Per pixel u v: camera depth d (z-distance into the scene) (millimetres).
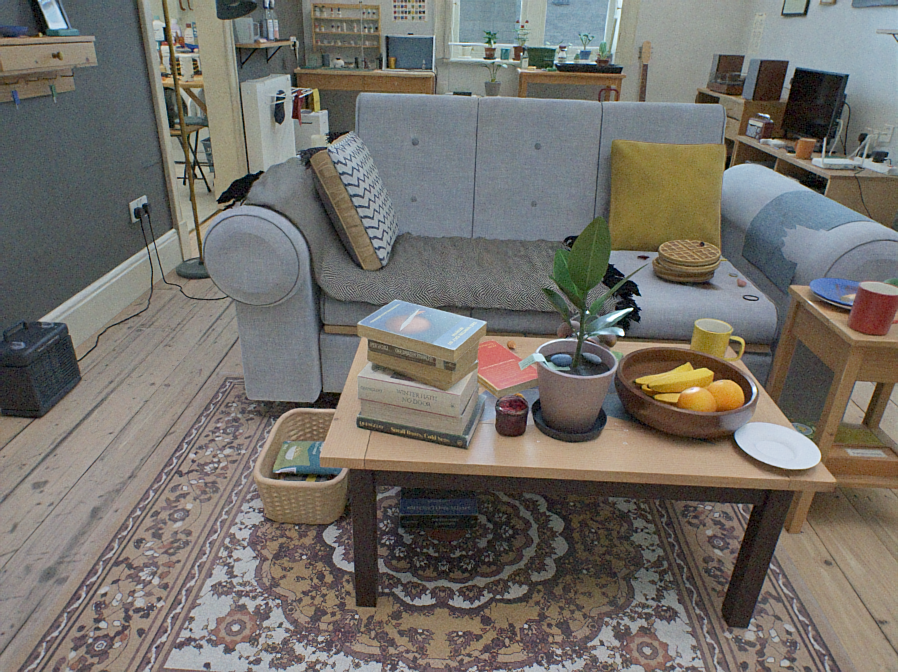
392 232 2001
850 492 1741
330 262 1824
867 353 1372
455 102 2233
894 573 1483
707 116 2207
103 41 2488
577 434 1189
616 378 1293
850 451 1566
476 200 2291
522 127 2234
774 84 4157
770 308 1785
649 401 1196
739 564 1284
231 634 1279
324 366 1911
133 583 1386
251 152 4065
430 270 1920
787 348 1651
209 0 3604
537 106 2225
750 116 4241
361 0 5310
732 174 2314
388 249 1942
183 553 1468
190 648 1248
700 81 5470
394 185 2288
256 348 1819
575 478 1141
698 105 2224
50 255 2225
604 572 1451
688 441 1217
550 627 1314
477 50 5652
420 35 5307
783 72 4126
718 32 5300
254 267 1667
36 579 1399
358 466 1150
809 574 1473
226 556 1463
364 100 2242
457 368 1110
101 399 2057
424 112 2235
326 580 1408
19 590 1371
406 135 2256
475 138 2252
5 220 2000
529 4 5459
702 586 1423
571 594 1392
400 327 1138
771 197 2012
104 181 2537
